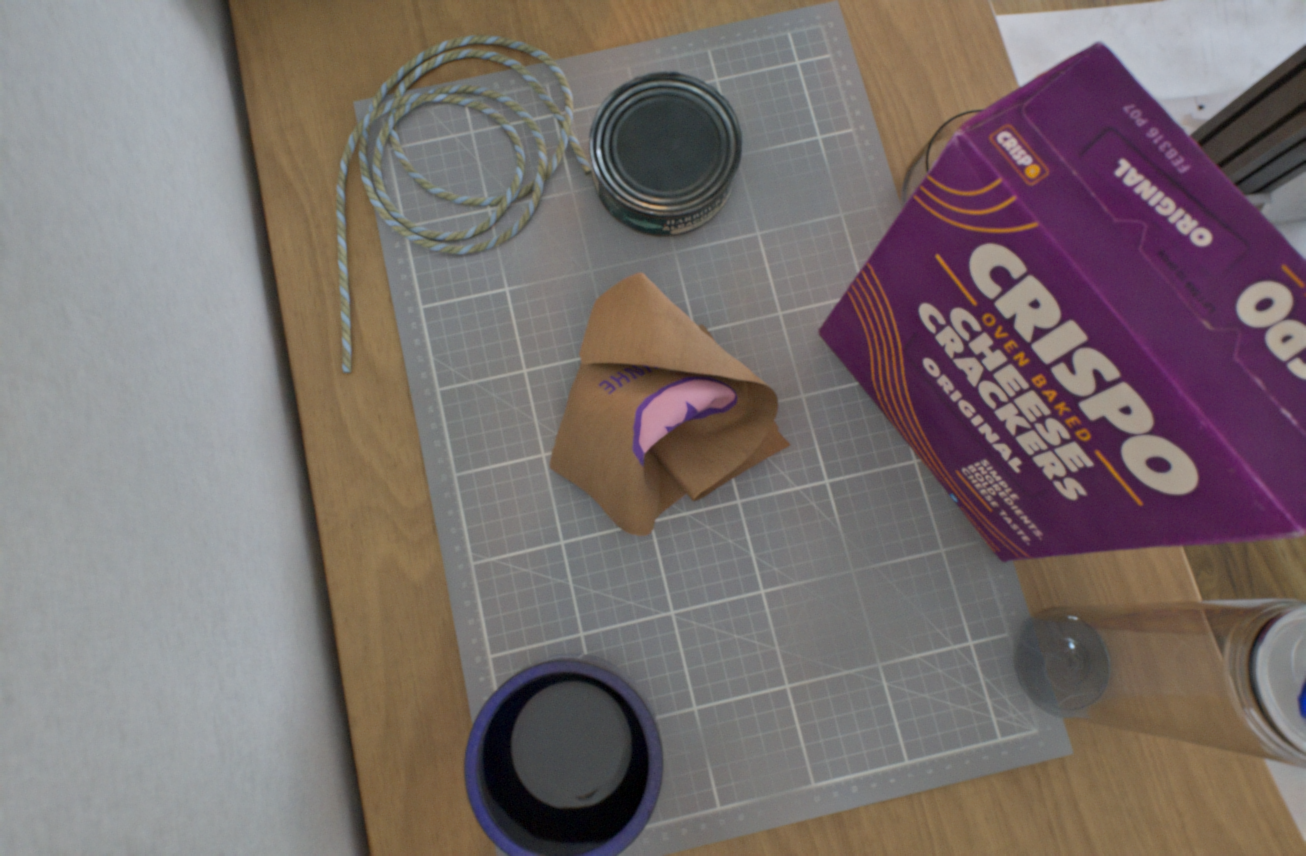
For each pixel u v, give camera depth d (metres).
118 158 0.363
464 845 0.443
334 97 0.522
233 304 0.453
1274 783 0.449
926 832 0.444
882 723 0.451
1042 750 0.449
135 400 0.331
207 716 0.331
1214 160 0.754
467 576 0.465
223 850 0.321
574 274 0.498
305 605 0.457
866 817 0.445
